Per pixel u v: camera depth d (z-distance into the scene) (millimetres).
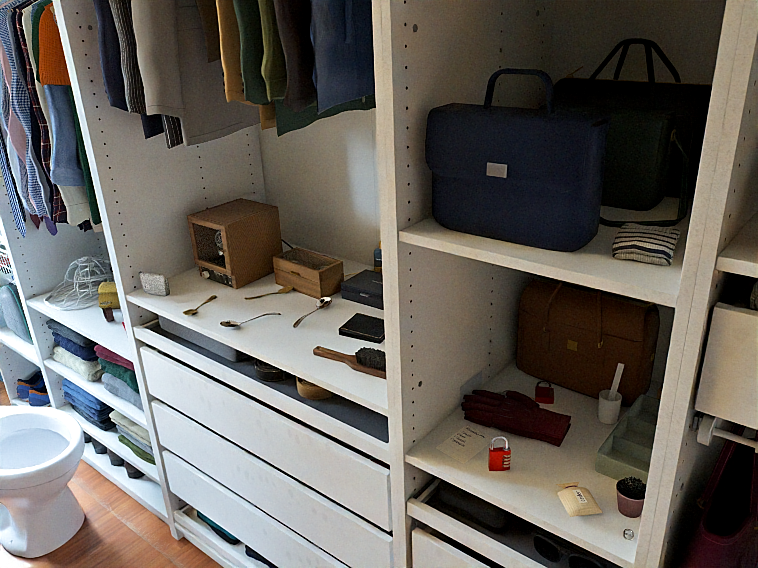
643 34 1298
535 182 980
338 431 1453
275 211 1924
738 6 708
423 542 1395
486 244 1062
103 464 2536
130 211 1839
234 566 2057
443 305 1318
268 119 1423
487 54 1228
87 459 2587
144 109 1582
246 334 1635
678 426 923
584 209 972
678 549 1157
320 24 1161
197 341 1830
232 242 1825
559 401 1477
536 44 1365
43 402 2876
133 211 1846
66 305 2358
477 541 1284
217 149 2019
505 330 1574
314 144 1984
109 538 2293
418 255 1205
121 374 2212
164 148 1876
